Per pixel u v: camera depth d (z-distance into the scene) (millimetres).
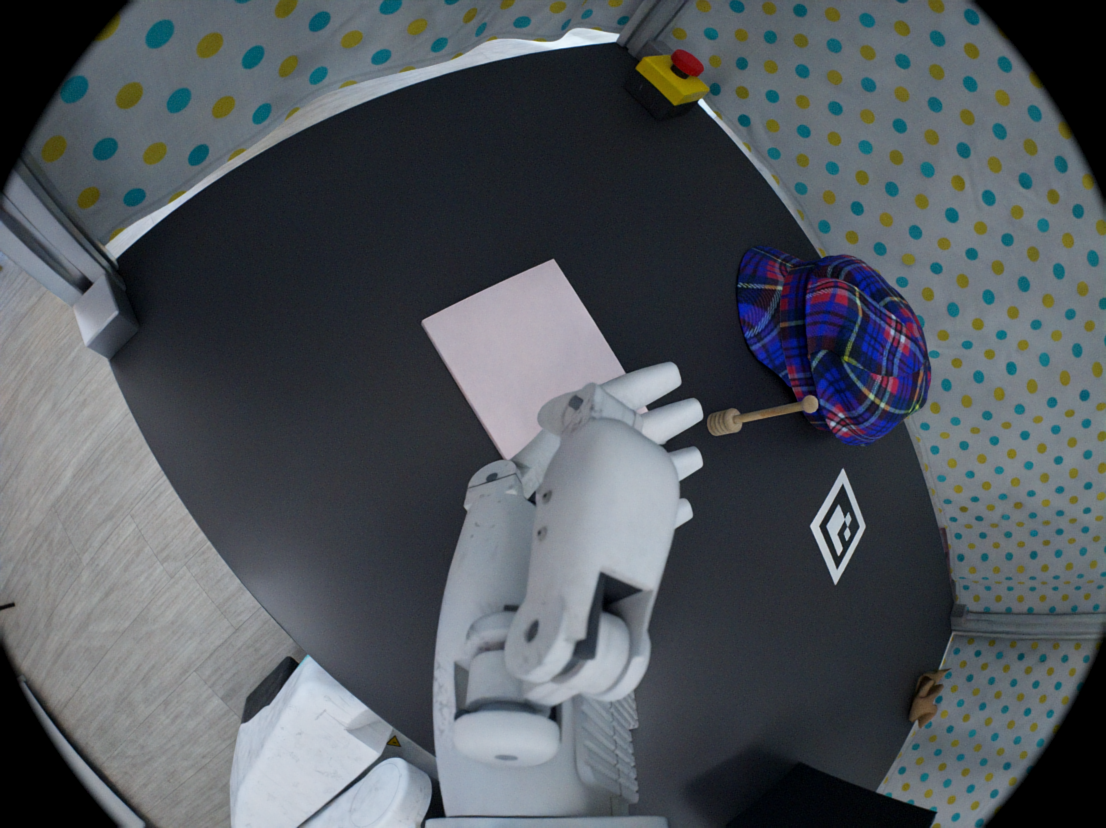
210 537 207
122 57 82
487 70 340
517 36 360
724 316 390
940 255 360
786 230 470
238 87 182
